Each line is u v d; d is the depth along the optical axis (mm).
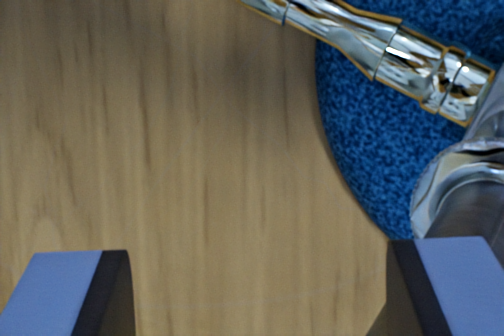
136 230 249
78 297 86
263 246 240
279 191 235
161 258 249
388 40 187
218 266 245
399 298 90
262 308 244
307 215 235
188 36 233
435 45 188
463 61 186
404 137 214
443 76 185
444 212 145
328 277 237
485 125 171
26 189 255
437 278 86
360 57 190
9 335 79
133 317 100
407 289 84
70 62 243
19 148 253
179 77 236
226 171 238
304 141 230
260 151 234
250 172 236
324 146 229
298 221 236
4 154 255
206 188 241
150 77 238
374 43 188
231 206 240
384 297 234
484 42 196
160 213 246
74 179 251
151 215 247
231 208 240
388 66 188
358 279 235
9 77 249
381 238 231
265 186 236
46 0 241
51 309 84
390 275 96
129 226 249
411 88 189
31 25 244
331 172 230
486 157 152
